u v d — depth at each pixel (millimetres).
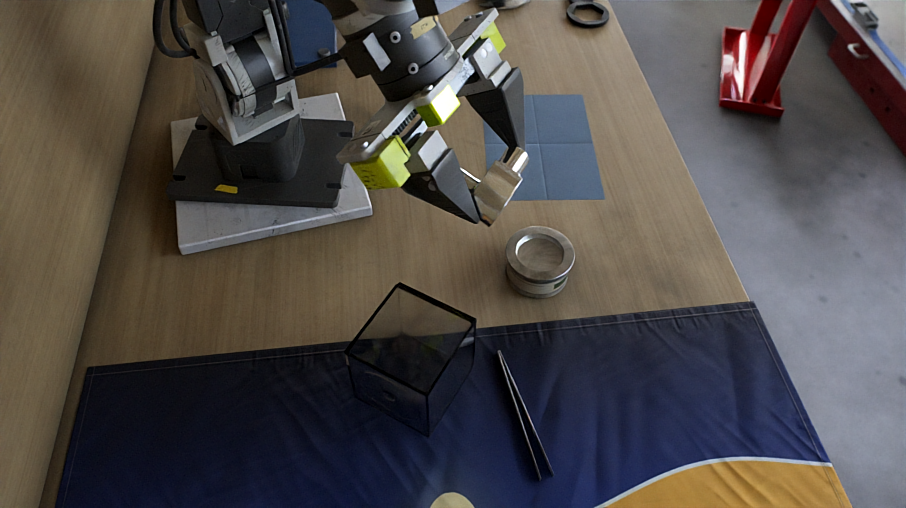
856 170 2064
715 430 583
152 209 735
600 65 899
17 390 523
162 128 815
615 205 744
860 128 2182
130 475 555
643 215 736
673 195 755
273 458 564
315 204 715
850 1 2329
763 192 2003
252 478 554
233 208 717
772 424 587
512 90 472
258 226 702
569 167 780
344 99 851
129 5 837
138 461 562
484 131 816
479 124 825
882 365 1649
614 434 580
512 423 585
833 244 1883
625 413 592
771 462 566
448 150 427
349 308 658
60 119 632
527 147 800
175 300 662
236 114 646
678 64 2381
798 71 2363
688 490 551
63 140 634
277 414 589
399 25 402
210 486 550
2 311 513
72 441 572
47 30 622
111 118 750
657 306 663
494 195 461
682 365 622
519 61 903
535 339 638
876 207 1970
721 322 651
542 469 561
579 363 622
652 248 708
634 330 645
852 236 1902
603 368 619
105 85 742
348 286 674
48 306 580
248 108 643
